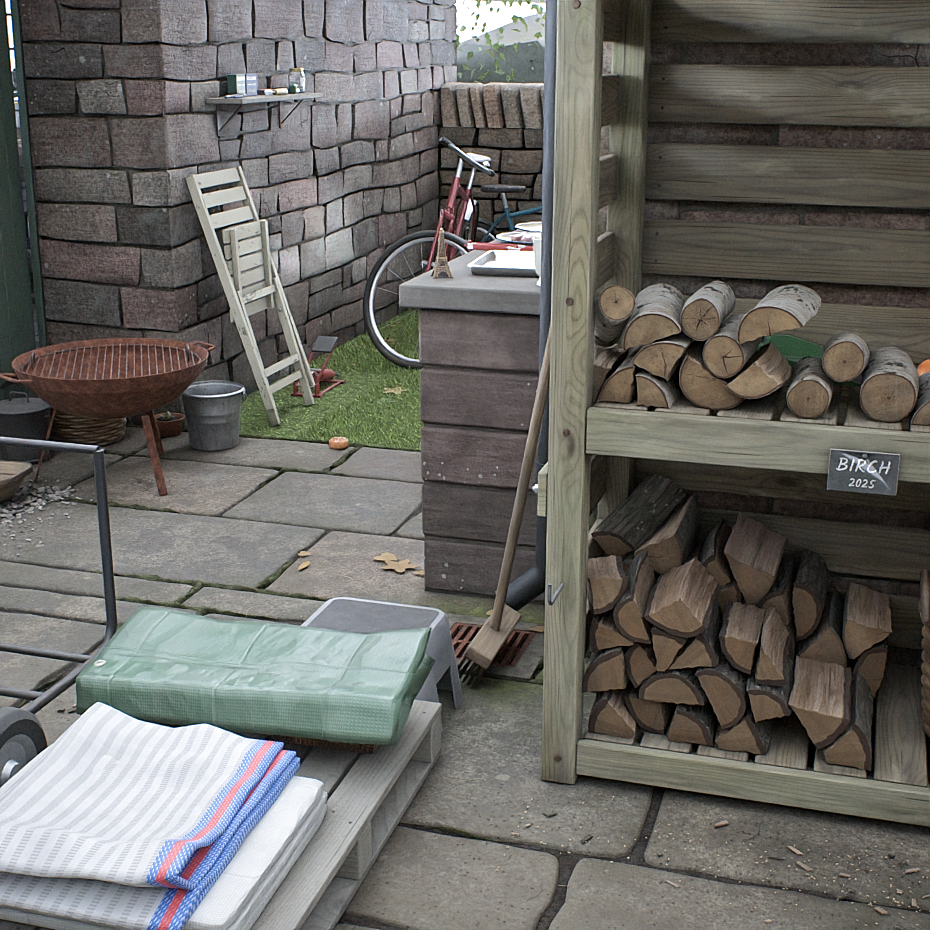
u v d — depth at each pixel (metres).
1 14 5.031
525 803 2.725
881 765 2.666
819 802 2.640
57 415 5.078
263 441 5.226
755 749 2.703
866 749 2.633
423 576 3.895
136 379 4.394
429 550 3.744
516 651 3.419
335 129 6.589
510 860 2.532
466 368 3.565
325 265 6.617
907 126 2.782
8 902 2.070
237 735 2.492
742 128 2.912
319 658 2.690
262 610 3.661
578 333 2.511
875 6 2.735
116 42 5.009
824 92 2.810
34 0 5.061
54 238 5.339
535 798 2.744
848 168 2.838
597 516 3.152
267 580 3.852
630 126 2.877
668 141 2.970
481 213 8.183
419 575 3.902
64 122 5.153
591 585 2.706
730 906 2.394
